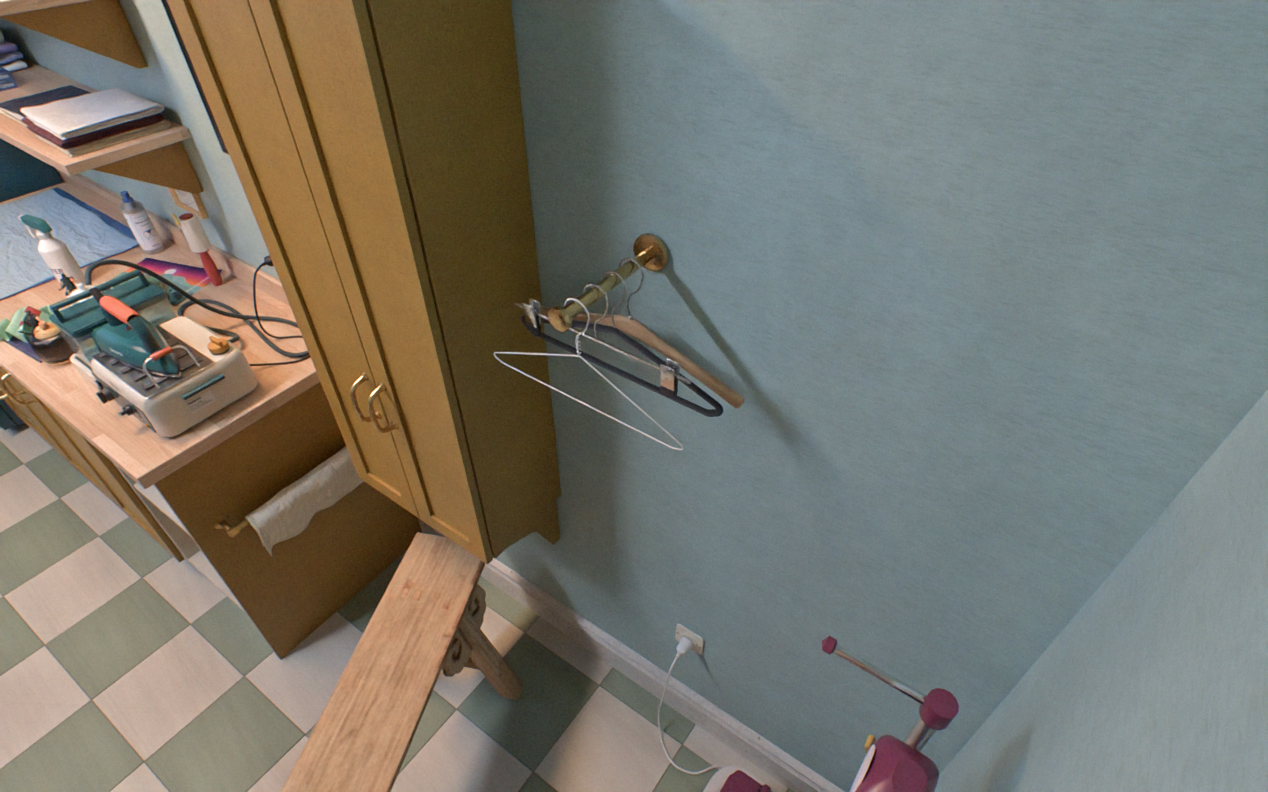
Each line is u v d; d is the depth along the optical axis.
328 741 1.498
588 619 2.094
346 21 0.825
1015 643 1.123
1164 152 0.654
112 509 2.570
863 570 1.239
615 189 1.075
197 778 1.891
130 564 2.394
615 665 2.127
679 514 1.483
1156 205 0.681
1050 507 0.943
